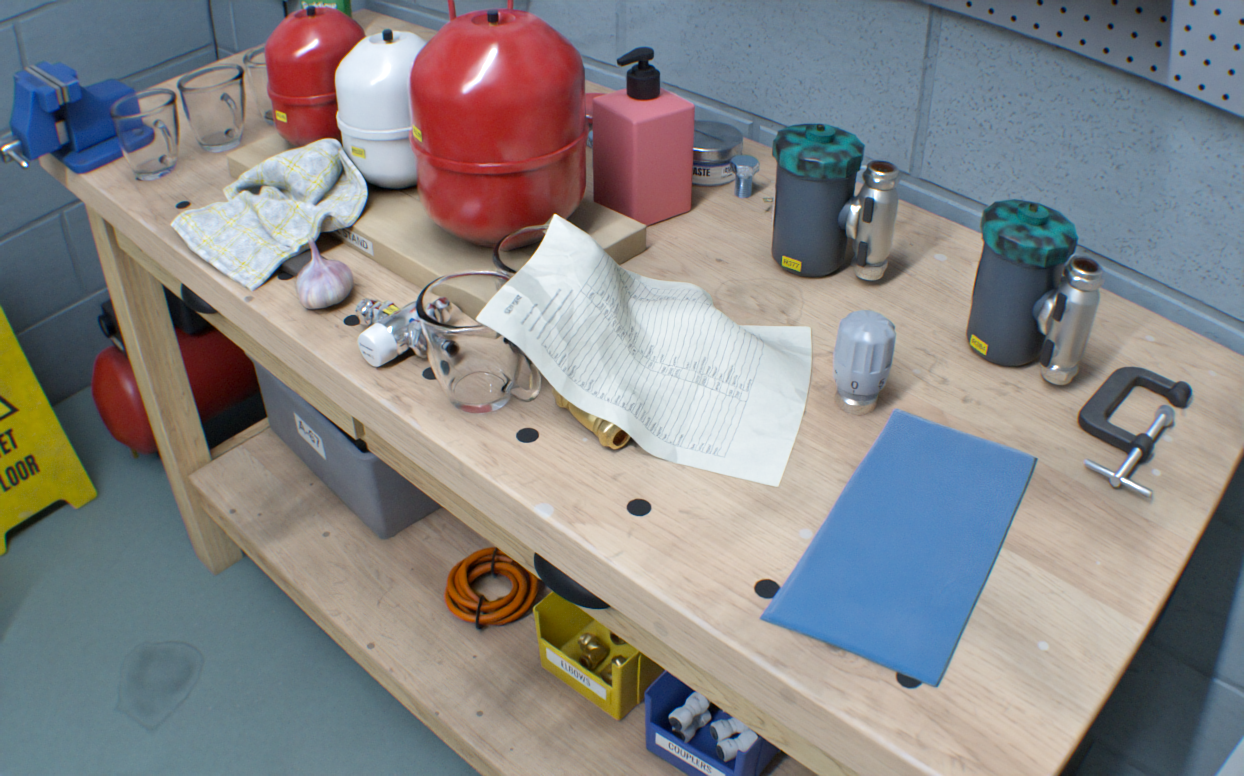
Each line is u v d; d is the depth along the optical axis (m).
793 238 1.031
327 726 1.654
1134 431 0.875
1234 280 0.951
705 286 1.044
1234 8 0.803
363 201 1.093
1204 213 0.944
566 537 0.792
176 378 1.658
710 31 1.283
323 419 1.595
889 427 0.875
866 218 0.982
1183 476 0.828
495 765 1.336
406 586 1.576
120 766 1.561
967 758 0.629
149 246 1.179
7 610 1.804
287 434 1.787
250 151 1.231
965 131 1.104
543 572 0.913
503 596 1.564
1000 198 1.113
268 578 1.903
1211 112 0.890
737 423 0.882
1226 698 1.166
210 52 2.218
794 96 1.244
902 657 0.690
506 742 1.364
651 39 1.356
